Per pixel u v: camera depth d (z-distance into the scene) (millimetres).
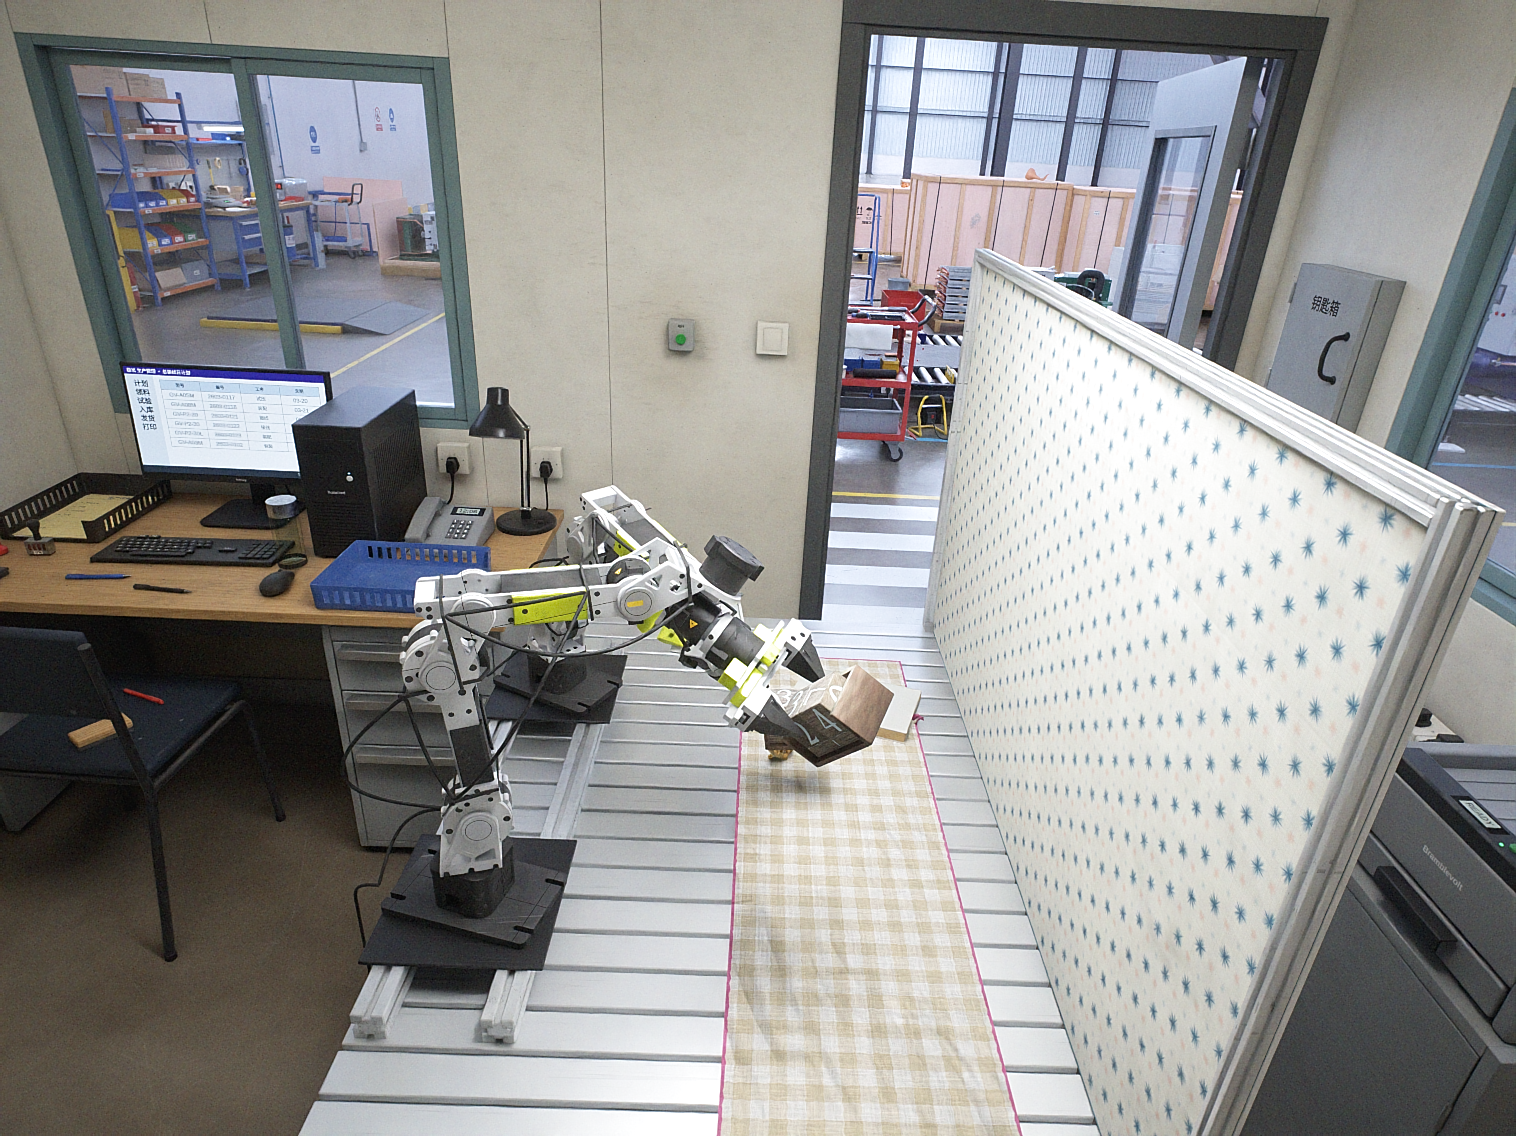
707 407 2605
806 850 1398
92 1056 1875
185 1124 1760
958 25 2193
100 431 2623
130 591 2130
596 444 2650
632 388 2580
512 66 2234
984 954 1236
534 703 1637
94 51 2251
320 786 2662
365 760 2252
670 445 2653
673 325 2455
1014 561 1446
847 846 1410
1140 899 942
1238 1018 716
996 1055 1098
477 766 1097
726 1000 1148
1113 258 10428
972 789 1553
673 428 2631
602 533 1372
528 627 2422
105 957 2093
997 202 11459
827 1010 1142
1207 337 2597
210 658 2952
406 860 2414
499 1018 1072
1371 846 1425
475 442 2645
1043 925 1233
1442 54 1901
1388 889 1348
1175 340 2674
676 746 1619
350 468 2231
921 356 7266
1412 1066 1294
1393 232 2025
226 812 2544
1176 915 864
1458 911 1252
